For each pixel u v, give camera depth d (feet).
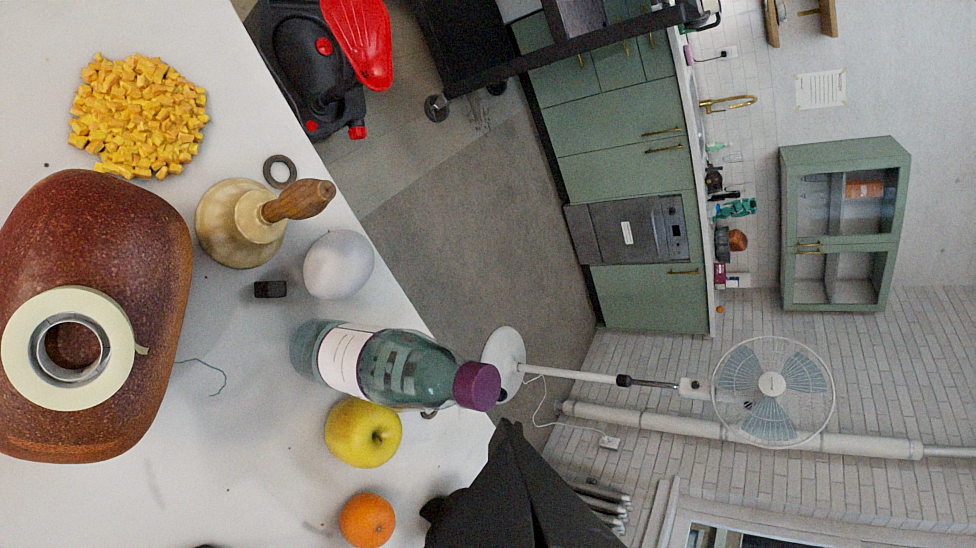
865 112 5.456
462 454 1.785
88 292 0.421
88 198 0.488
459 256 5.486
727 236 7.528
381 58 2.829
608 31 3.268
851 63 5.161
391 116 4.488
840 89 5.499
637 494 5.917
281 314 1.114
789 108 6.188
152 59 0.776
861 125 5.614
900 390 5.080
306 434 1.157
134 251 0.528
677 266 7.416
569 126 6.817
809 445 4.986
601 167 7.000
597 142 6.740
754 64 6.056
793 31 5.403
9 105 0.545
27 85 0.569
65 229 0.445
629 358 8.602
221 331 0.964
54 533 0.576
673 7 2.870
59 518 0.592
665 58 5.313
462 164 5.571
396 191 4.560
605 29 3.270
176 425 0.846
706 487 5.510
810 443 4.979
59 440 0.432
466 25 4.682
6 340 0.339
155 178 0.824
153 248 0.563
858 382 5.618
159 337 0.574
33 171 0.599
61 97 0.632
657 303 8.209
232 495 0.944
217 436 0.931
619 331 9.477
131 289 0.517
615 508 5.183
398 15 4.536
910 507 3.730
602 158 6.881
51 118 0.620
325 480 1.198
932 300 5.986
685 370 7.665
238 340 1.002
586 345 9.243
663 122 5.933
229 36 0.952
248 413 1.010
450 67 4.423
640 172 6.670
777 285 8.379
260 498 1.010
